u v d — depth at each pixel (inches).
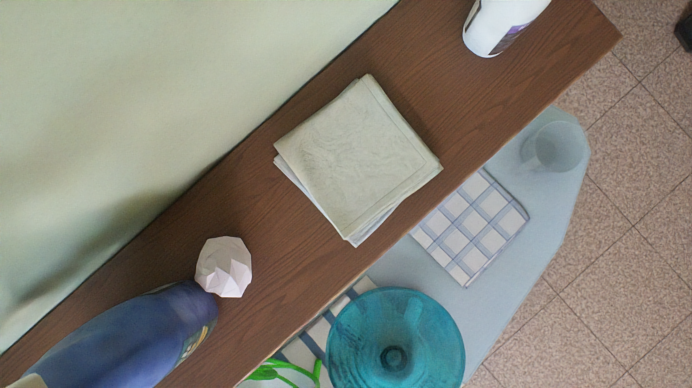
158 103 11.31
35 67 7.43
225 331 18.50
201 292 17.53
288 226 18.61
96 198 13.14
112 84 9.31
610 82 71.44
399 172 18.35
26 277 14.09
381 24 18.82
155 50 9.44
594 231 70.86
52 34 7.13
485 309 36.17
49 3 6.63
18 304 15.45
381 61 18.78
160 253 18.57
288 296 18.53
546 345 70.41
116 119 10.49
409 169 18.35
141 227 18.45
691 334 70.49
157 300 14.68
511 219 36.12
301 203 18.63
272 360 35.38
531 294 70.60
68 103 8.78
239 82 13.86
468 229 36.16
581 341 70.43
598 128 71.26
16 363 18.45
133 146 12.20
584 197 70.99
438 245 36.06
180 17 9.15
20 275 13.64
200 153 16.44
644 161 71.14
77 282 18.19
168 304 14.78
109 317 13.77
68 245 14.45
